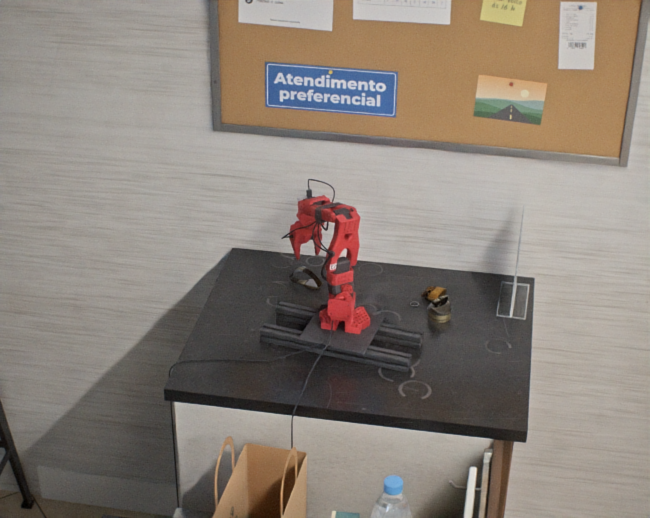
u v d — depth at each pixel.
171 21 2.655
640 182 2.650
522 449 3.090
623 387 2.936
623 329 2.852
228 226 2.903
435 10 2.520
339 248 2.505
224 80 2.692
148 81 2.741
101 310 3.103
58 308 3.125
